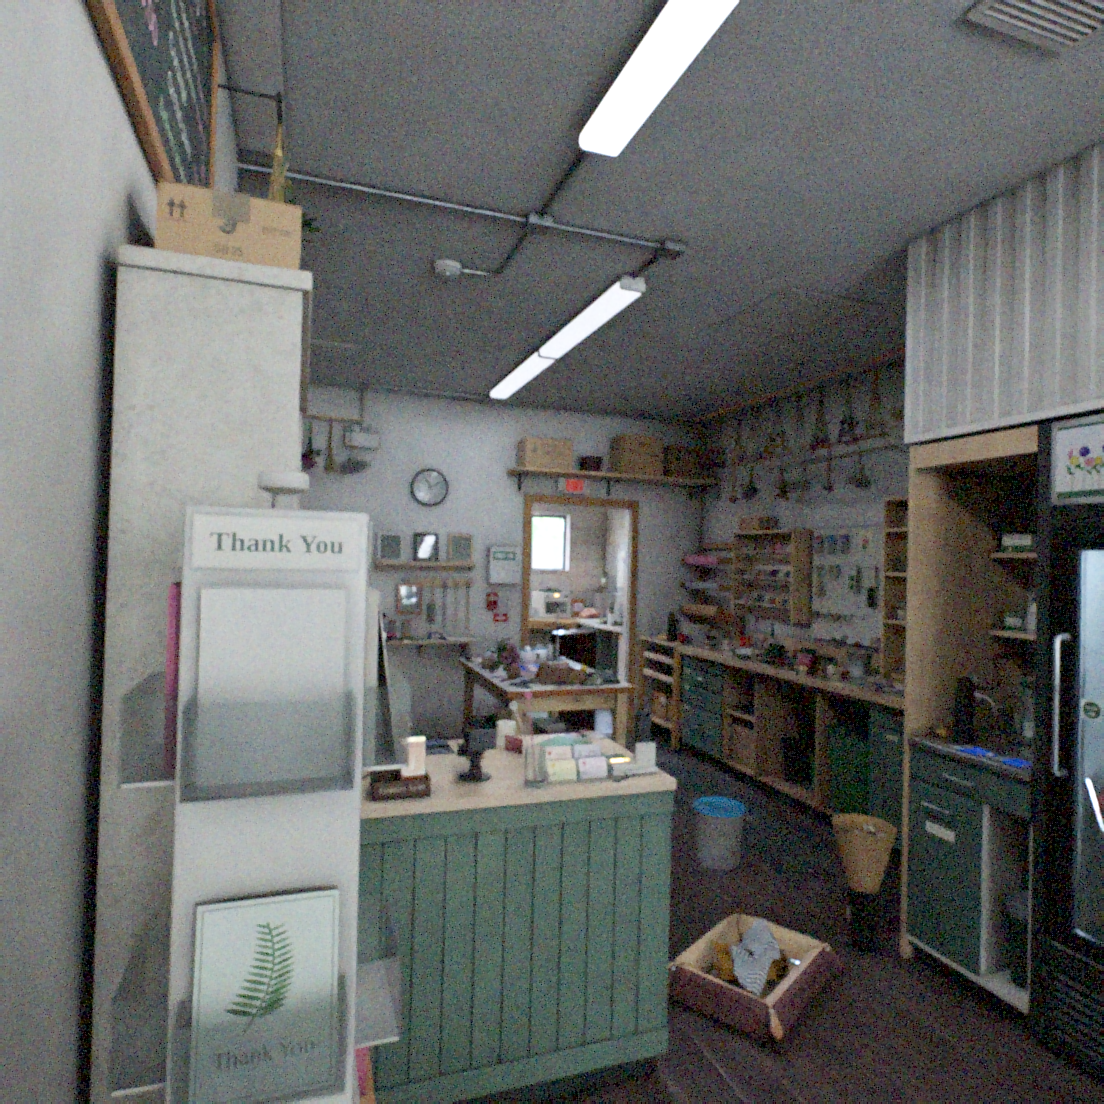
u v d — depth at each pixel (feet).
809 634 17.568
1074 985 7.364
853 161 7.770
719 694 17.486
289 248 3.401
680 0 5.357
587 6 5.695
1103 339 7.274
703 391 18.271
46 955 2.403
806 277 10.914
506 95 6.813
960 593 9.753
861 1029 7.933
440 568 19.603
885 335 13.529
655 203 8.786
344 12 5.823
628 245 9.969
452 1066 6.373
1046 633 7.737
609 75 6.496
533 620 26.297
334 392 18.734
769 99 6.774
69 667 2.553
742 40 6.021
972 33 5.877
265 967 1.993
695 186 8.367
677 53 5.883
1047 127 7.091
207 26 5.025
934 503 9.603
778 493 17.715
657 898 7.064
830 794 14.252
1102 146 7.337
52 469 2.321
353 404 18.895
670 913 10.452
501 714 14.605
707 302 12.060
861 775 13.196
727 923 9.455
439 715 19.632
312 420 18.548
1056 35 5.838
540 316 12.964
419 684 19.452
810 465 17.709
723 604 21.178
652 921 7.045
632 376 16.977
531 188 8.507
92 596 2.809
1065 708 7.552
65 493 2.455
